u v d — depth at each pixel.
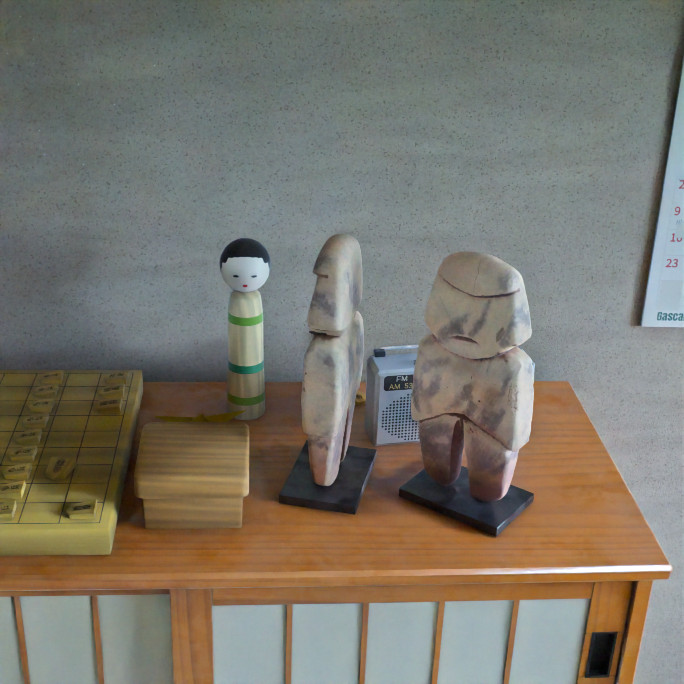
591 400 1.445
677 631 1.629
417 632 1.078
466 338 1.046
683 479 1.510
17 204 1.275
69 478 1.092
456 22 1.220
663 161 1.308
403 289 1.357
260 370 1.255
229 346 1.243
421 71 1.241
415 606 1.064
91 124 1.241
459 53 1.235
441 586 1.052
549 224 1.333
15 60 1.204
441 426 1.102
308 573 1.018
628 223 1.339
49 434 1.169
